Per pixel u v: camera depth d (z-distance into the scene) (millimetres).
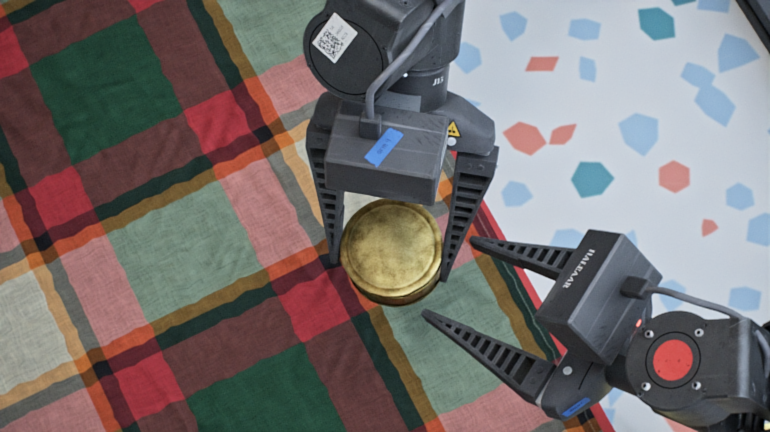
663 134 1290
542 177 1281
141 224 1276
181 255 1267
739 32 1316
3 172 1293
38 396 1234
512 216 1272
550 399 958
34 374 1240
